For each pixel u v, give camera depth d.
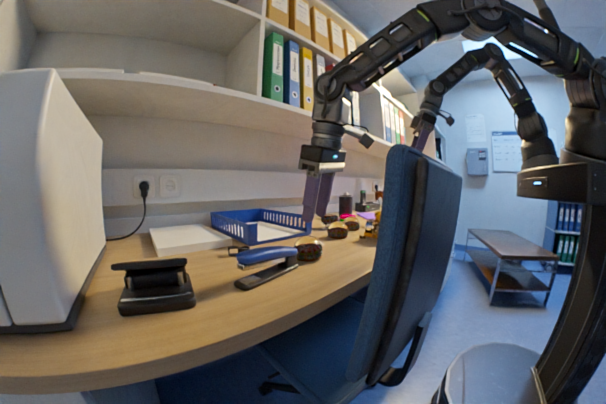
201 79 0.786
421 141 0.525
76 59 0.425
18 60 0.225
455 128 2.479
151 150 0.692
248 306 0.272
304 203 0.422
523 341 0.628
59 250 0.153
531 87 1.421
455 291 1.462
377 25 1.560
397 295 0.254
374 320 0.269
